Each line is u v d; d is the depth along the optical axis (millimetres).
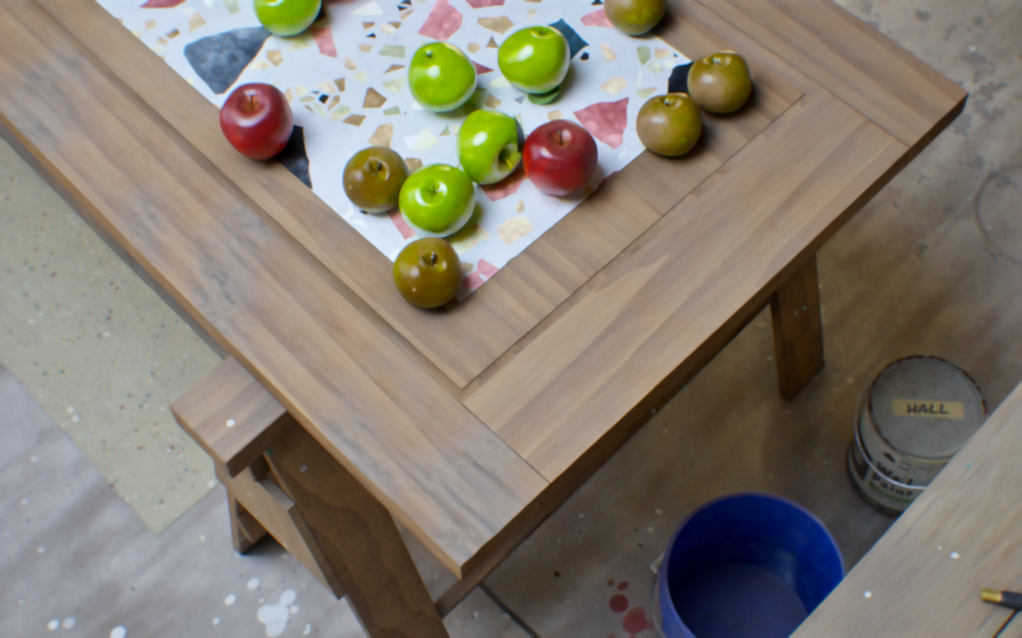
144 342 2223
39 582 2008
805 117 1494
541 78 1481
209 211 1441
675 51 1558
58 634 1966
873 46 1547
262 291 1388
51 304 2264
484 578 1806
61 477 2099
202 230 1429
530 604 1983
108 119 1511
